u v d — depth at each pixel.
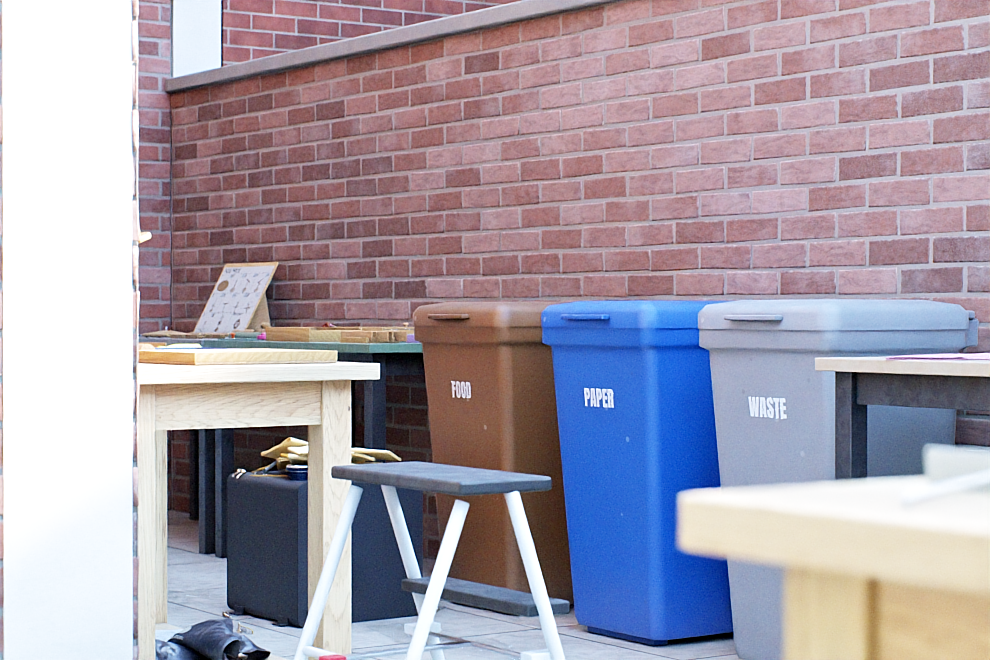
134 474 3.411
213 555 7.150
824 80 5.415
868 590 1.048
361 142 7.417
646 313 5.082
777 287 5.573
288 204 7.881
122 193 3.397
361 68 7.414
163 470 4.552
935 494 1.062
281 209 7.925
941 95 5.069
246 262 8.175
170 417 3.676
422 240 7.076
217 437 7.079
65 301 3.341
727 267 5.740
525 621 5.629
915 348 4.689
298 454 5.557
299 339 6.600
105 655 3.385
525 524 3.158
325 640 3.852
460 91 6.870
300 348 6.521
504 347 5.644
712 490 5.236
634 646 5.217
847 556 1.000
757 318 4.684
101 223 3.376
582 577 5.405
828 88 5.402
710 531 1.085
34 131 3.309
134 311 3.411
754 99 5.646
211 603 5.979
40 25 3.313
